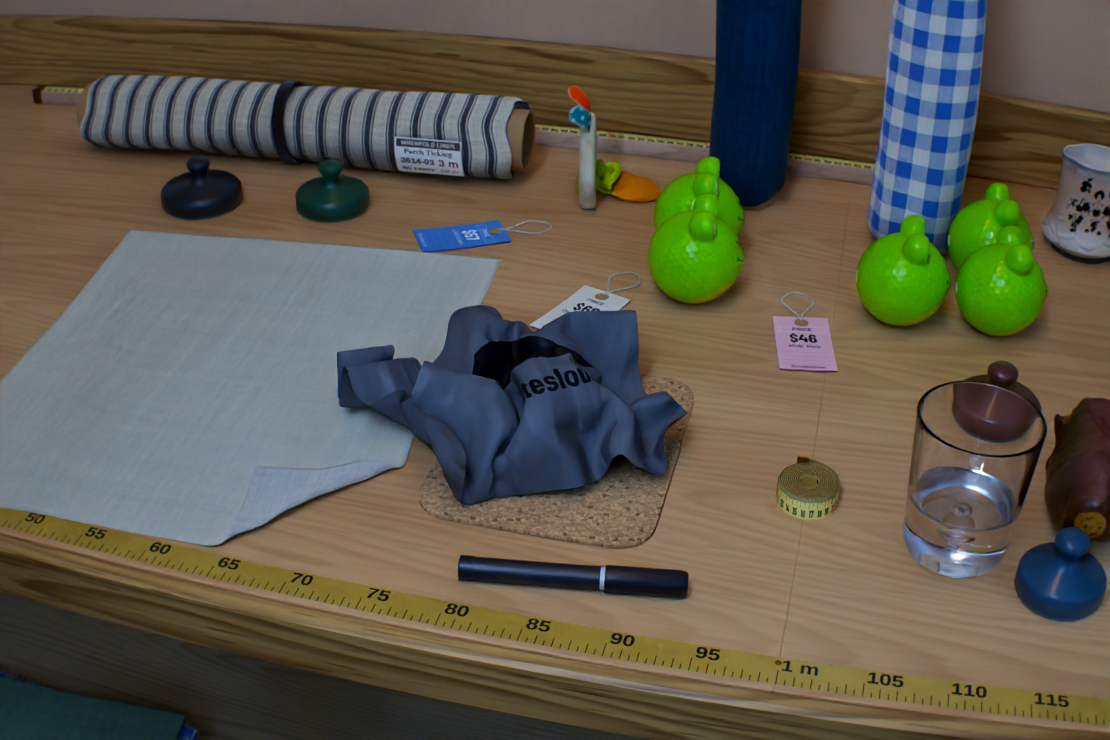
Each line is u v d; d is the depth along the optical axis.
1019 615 0.784
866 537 0.851
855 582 0.813
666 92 1.377
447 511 0.863
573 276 1.142
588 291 1.117
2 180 1.312
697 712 0.737
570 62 1.385
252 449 0.921
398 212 1.243
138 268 1.145
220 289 1.114
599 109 1.405
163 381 0.992
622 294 1.117
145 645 1.632
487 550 0.836
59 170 1.331
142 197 1.272
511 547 0.839
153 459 0.907
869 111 1.334
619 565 0.826
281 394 0.980
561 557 0.832
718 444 0.937
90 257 1.164
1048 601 0.772
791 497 0.863
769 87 1.188
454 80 1.426
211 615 0.794
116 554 0.819
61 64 1.530
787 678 0.742
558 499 0.876
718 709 0.732
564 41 1.415
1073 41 1.277
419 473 0.903
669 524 0.861
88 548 0.822
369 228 1.215
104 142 1.336
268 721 1.534
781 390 0.997
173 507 0.862
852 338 1.063
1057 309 1.111
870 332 1.071
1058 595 0.770
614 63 1.374
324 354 1.029
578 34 1.407
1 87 1.557
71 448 0.904
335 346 1.039
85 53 1.514
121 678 1.579
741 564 0.828
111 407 0.958
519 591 0.804
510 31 1.423
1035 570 0.788
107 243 1.187
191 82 1.321
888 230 1.162
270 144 1.301
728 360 1.032
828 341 1.056
